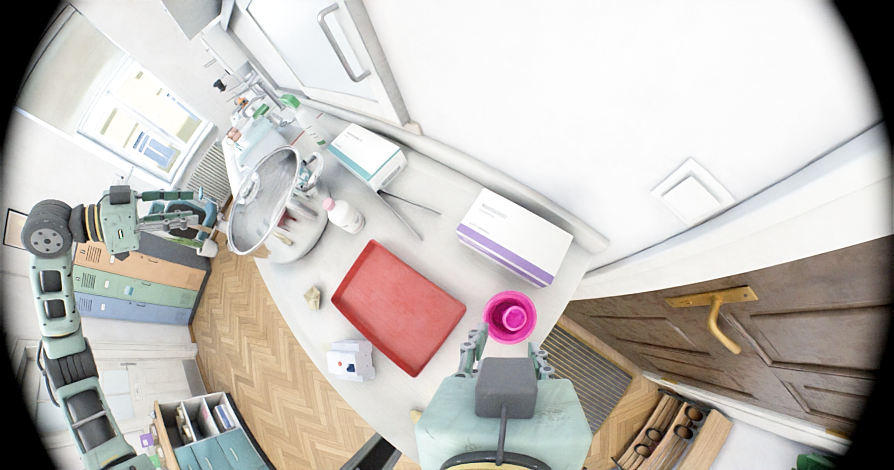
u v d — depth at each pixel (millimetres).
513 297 330
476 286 411
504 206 369
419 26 200
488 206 374
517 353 356
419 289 426
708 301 192
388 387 369
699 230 148
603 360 975
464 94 288
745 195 80
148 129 743
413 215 484
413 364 378
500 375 94
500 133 320
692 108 86
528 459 58
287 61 463
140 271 854
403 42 242
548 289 384
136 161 742
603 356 985
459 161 451
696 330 265
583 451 53
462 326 391
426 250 452
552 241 334
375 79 336
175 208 965
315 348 419
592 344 1030
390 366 384
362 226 491
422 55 252
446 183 497
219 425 903
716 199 112
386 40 251
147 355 775
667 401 728
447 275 428
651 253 245
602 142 200
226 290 1680
